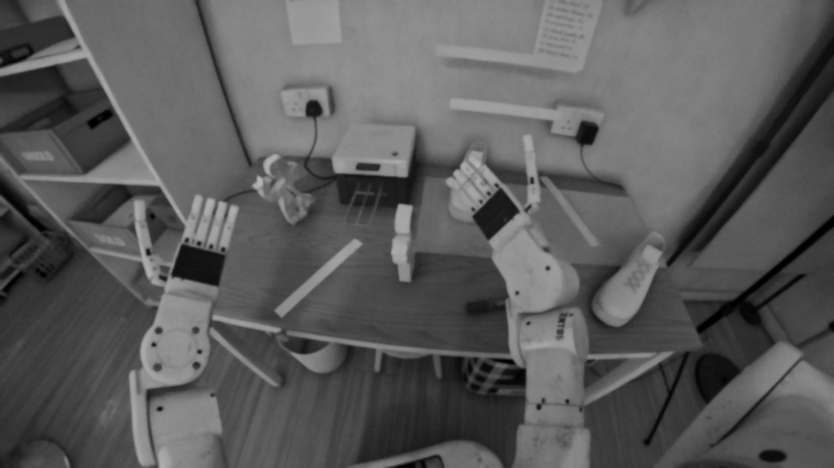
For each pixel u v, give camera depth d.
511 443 1.004
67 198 0.845
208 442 0.267
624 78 0.717
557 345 0.357
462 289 0.648
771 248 0.902
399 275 0.636
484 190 0.522
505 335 0.572
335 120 0.903
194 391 0.295
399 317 0.596
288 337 0.619
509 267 0.410
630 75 0.708
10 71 0.414
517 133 0.886
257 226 0.757
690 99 0.718
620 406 1.080
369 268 0.679
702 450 0.112
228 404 1.039
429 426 1.051
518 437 0.327
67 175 0.662
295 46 0.738
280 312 0.585
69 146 0.603
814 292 1.045
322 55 0.757
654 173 0.919
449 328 0.582
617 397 1.109
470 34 0.695
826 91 0.552
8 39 0.439
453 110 0.854
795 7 0.482
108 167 0.687
